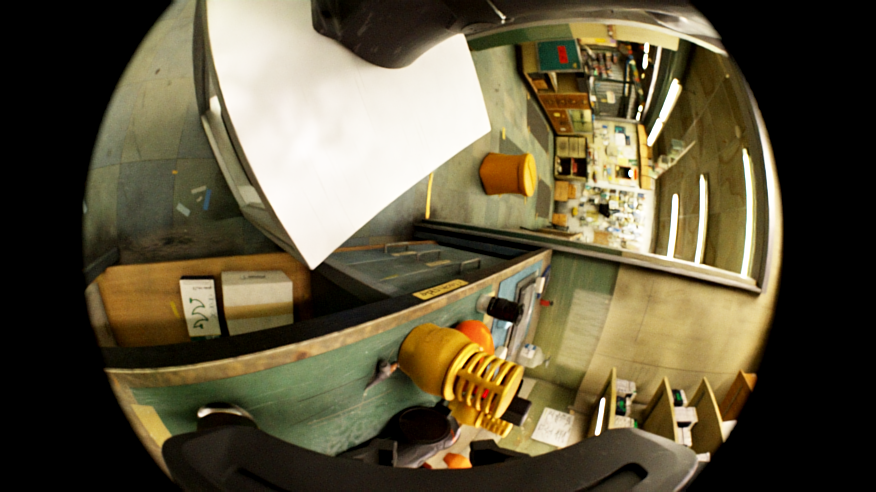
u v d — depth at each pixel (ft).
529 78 8.171
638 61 8.286
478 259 2.478
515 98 7.757
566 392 2.759
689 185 5.568
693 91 3.085
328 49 0.501
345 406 0.639
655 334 2.004
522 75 8.038
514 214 8.773
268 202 0.500
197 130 1.396
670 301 1.886
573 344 2.870
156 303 0.958
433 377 0.695
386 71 0.689
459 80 1.020
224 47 0.254
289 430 0.462
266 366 0.429
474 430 1.971
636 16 1.240
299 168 0.548
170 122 1.035
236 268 1.766
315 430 0.539
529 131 9.314
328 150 0.606
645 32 1.658
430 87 0.874
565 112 10.243
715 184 3.169
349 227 0.712
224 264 1.653
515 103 7.786
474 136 1.198
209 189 1.718
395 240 4.194
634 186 11.623
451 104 1.002
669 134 7.335
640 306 2.217
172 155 1.199
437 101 0.924
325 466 0.177
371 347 0.710
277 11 0.315
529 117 9.232
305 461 0.174
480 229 3.845
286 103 0.467
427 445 0.689
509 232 3.522
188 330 1.191
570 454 0.186
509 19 0.432
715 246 3.295
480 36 3.730
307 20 0.404
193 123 1.320
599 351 2.588
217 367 0.317
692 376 1.343
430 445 0.747
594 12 1.771
